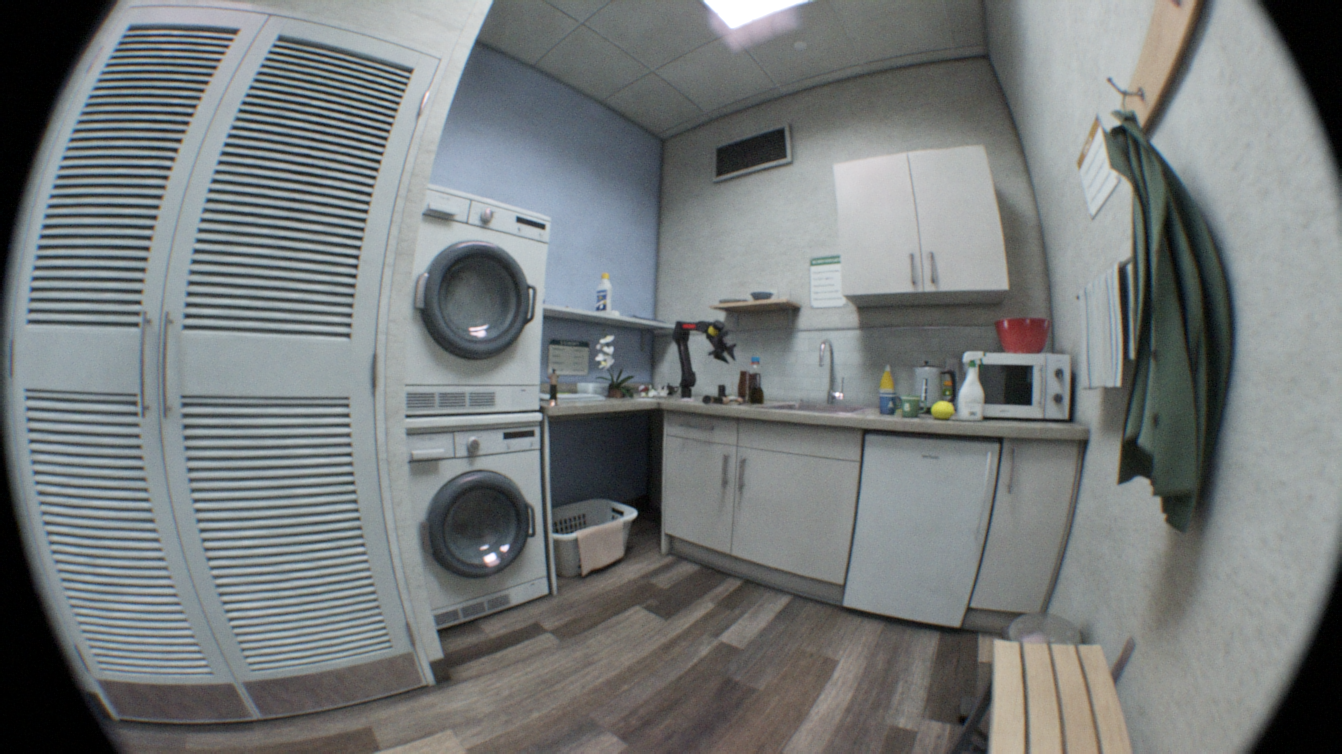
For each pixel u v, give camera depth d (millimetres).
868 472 1412
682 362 2148
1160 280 296
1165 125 229
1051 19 479
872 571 1361
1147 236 326
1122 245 561
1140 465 384
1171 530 296
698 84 2196
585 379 2437
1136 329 393
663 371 2863
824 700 907
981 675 820
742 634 1330
